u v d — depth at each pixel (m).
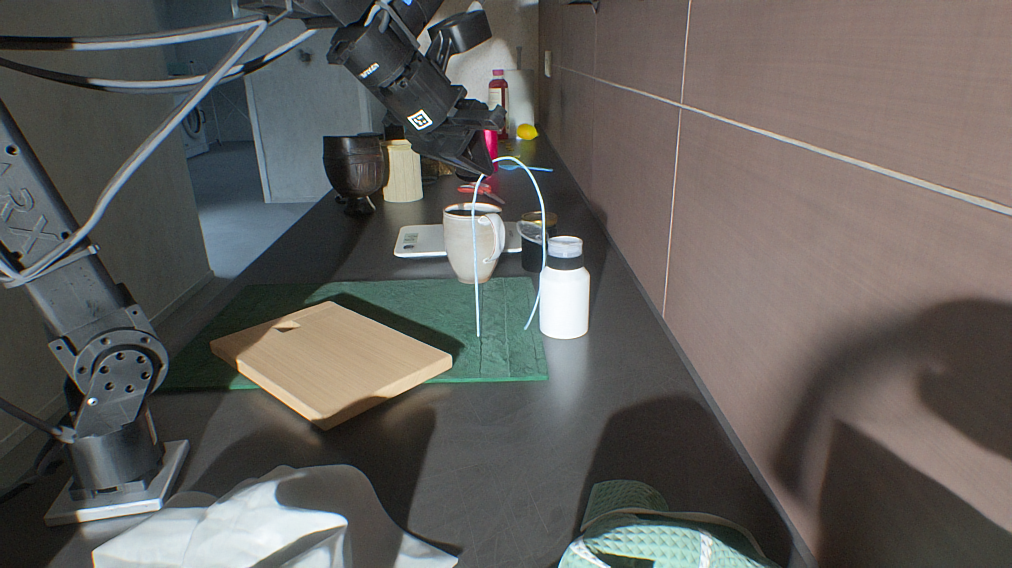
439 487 0.496
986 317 0.264
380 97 0.553
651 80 0.799
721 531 0.422
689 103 0.649
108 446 0.462
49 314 0.420
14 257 0.401
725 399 0.571
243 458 0.537
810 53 0.402
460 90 0.575
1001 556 0.260
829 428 0.392
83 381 0.440
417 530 0.453
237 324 0.788
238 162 7.015
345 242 1.124
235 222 4.583
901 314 0.319
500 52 2.595
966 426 0.277
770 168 0.465
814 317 0.407
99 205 0.424
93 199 2.469
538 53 2.601
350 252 1.068
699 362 0.641
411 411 0.600
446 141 0.594
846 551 0.377
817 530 0.411
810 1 0.400
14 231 0.394
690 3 0.637
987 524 0.267
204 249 3.401
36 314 2.145
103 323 0.444
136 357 0.449
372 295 0.870
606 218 1.147
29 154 0.390
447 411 0.599
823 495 0.402
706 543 0.352
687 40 0.650
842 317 0.374
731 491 0.484
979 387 0.269
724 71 0.550
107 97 2.578
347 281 0.936
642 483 0.449
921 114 0.300
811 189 0.406
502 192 1.473
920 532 0.309
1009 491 0.254
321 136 4.950
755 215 0.494
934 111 0.291
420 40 2.570
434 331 0.757
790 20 0.427
